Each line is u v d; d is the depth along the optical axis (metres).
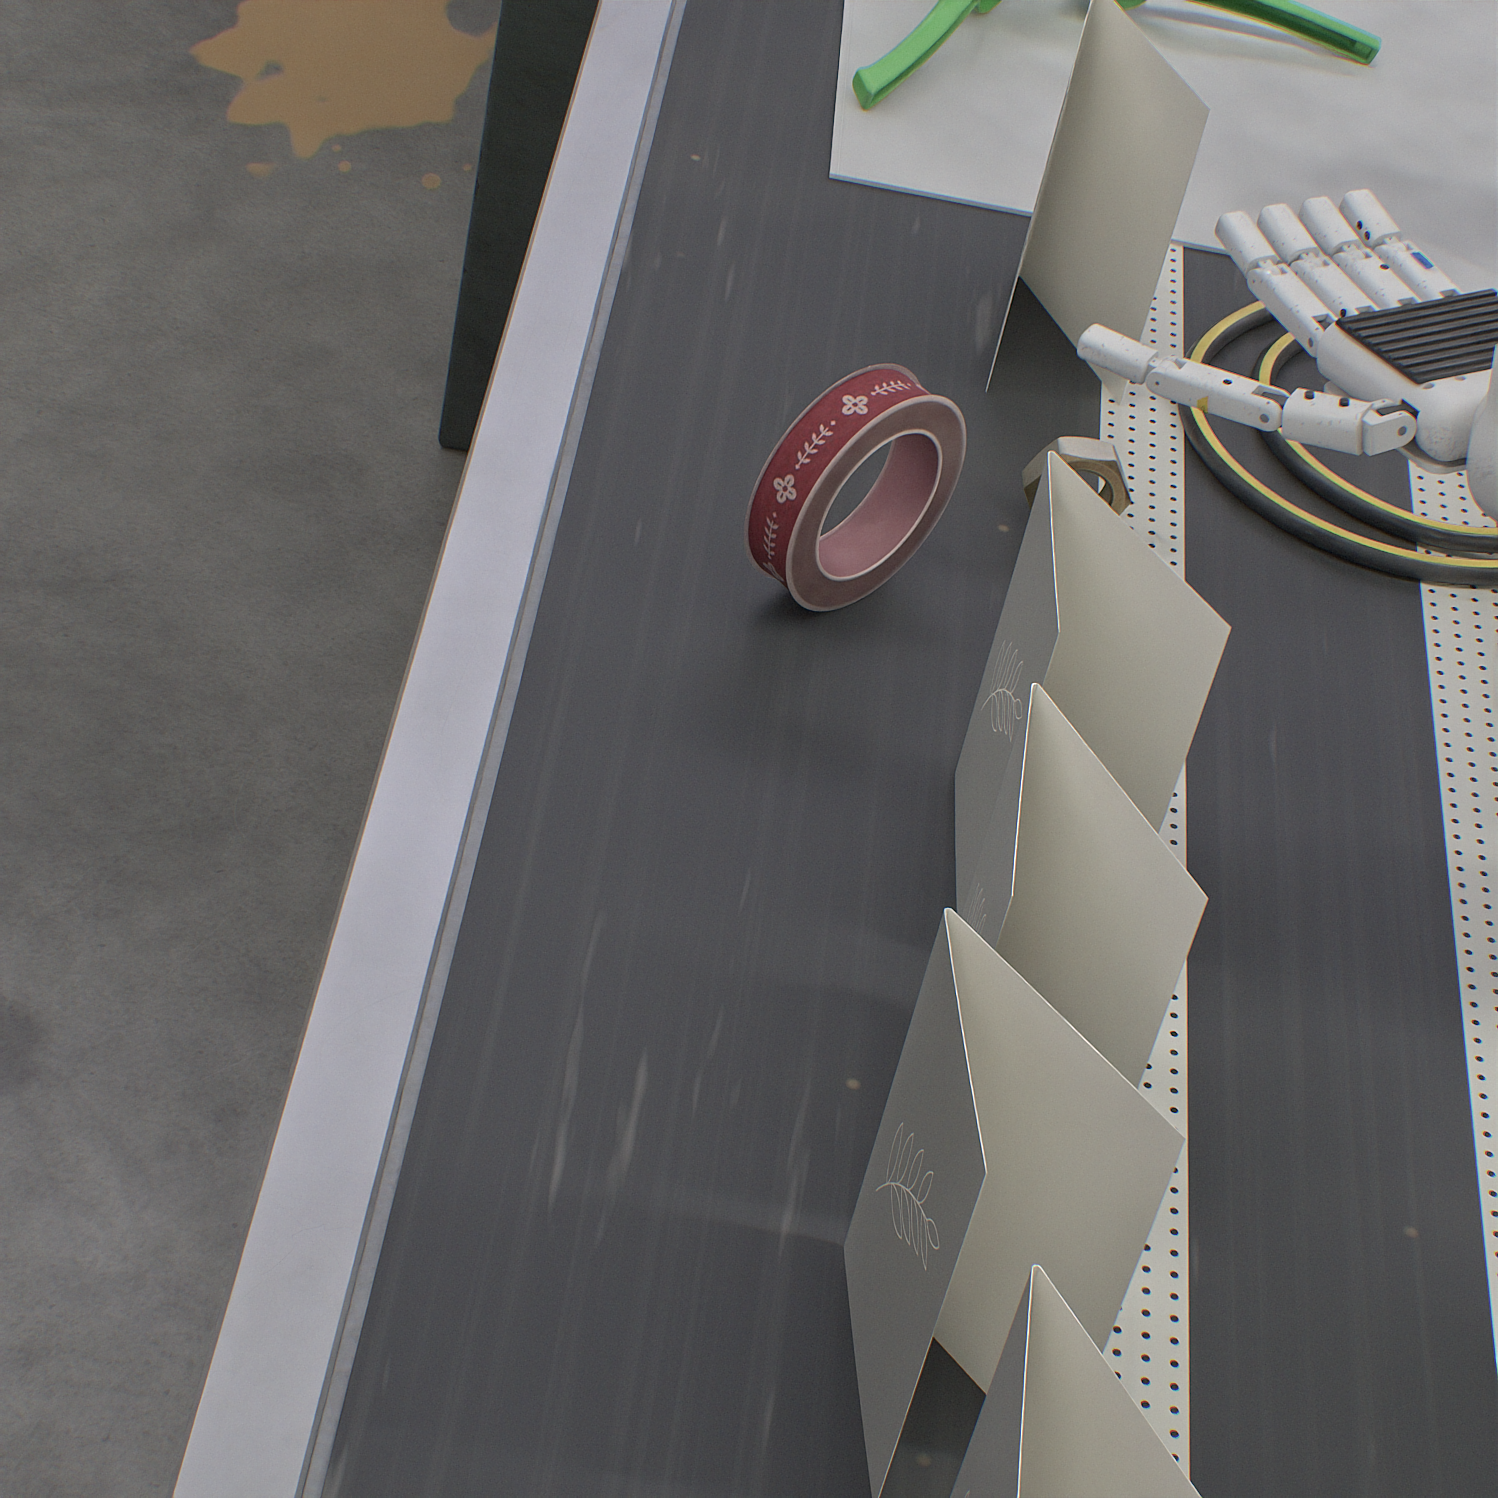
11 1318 2.228
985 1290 1.081
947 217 1.670
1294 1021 1.265
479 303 2.957
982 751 1.276
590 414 1.483
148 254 3.215
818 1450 1.069
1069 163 1.582
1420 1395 1.134
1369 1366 1.139
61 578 2.822
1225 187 1.740
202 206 3.296
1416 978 1.296
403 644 2.839
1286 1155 1.209
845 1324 1.111
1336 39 1.875
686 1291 1.109
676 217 1.622
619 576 1.397
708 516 1.441
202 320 3.148
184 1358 2.230
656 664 1.357
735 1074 1.189
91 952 2.498
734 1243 1.129
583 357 1.522
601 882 1.252
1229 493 1.528
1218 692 1.412
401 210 3.358
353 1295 1.086
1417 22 1.929
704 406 1.504
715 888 1.261
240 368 3.100
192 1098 2.406
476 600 1.372
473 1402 1.058
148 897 2.553
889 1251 1.064
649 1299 1.103
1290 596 1.475
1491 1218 1.204
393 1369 1.062
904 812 1.315
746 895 1.262
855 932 1.257
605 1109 1.165
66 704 2.703
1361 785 1.382
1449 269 1.717
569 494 1.434
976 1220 1.074
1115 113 1.539
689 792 1.301
